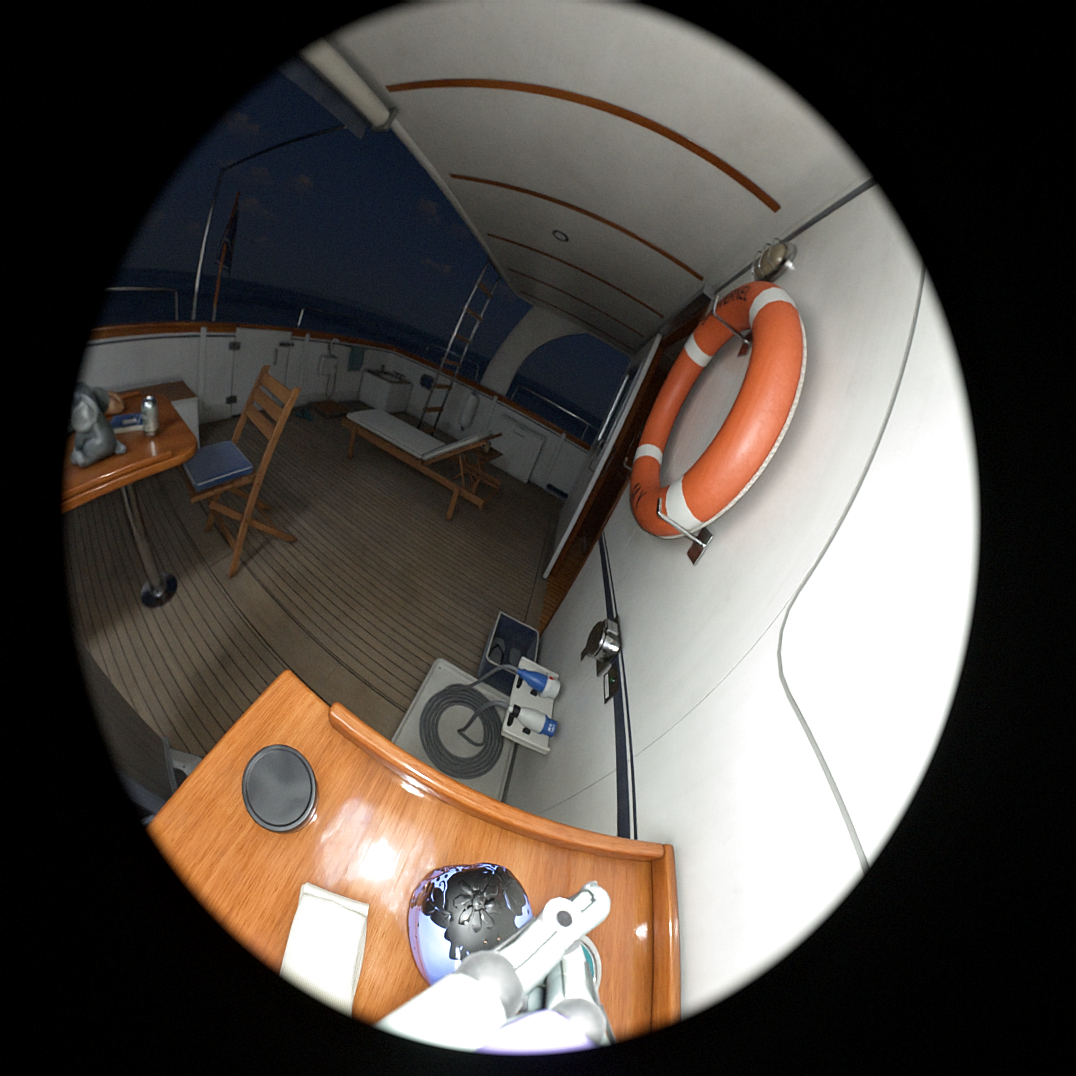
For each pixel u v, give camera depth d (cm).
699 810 22.4
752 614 30.8
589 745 55.9
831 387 24.3
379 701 99.8
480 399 402.3
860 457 18.3
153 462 38.3
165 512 84.9
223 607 83.0
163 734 34.0
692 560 51.3
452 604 166.9
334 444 246.2
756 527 36.2
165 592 63.3
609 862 21.4
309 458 206.9
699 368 73.1
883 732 7.6
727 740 24.9
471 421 408.1
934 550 7.4
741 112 19.4
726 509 42.3
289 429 224.7
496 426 390.0
